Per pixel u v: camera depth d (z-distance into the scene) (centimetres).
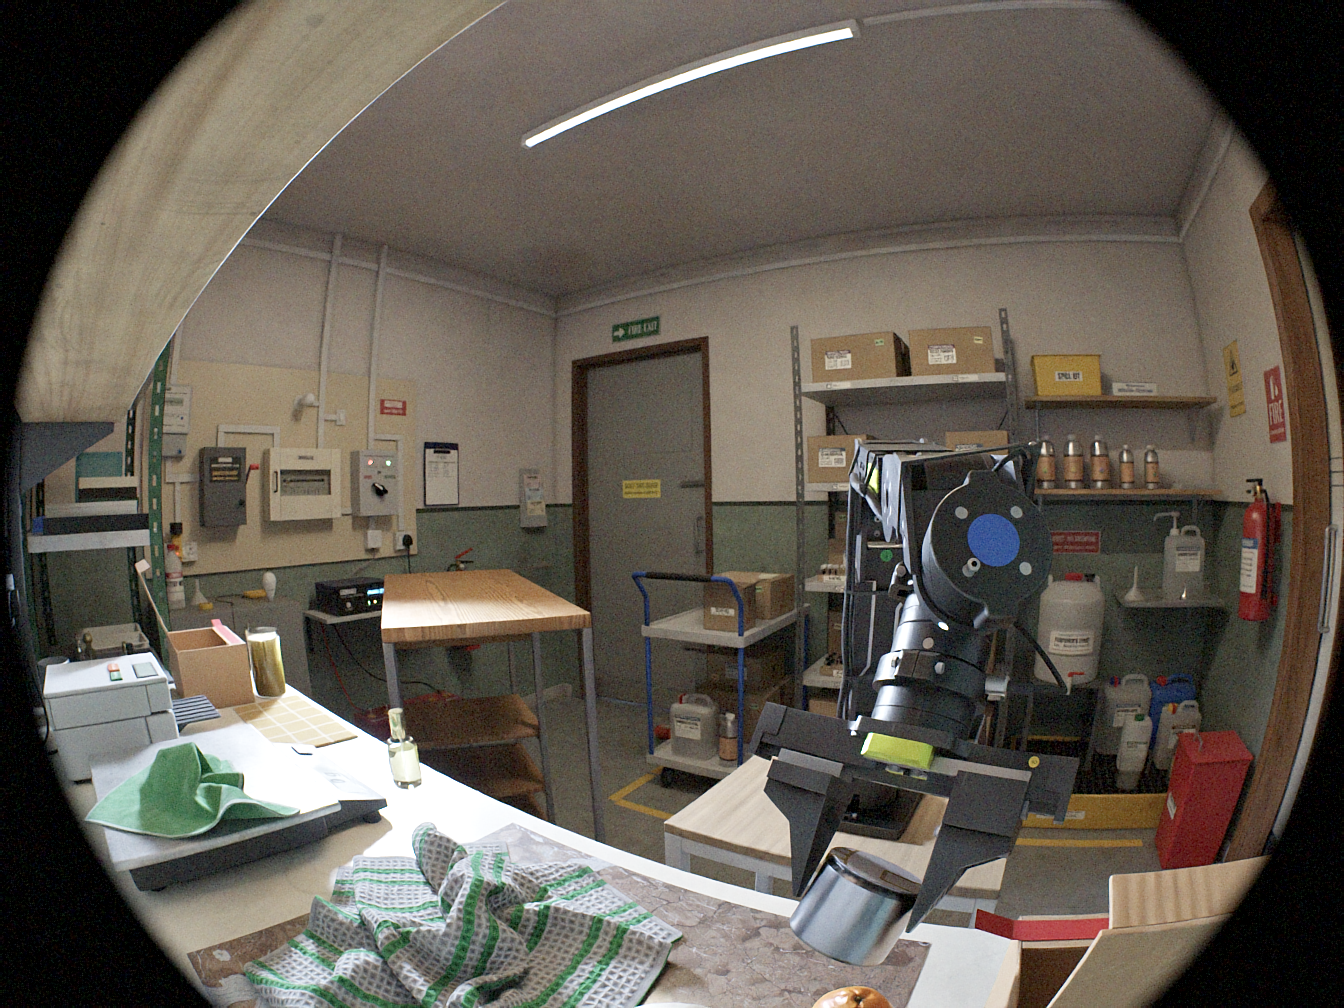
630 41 131.3
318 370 234.8
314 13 12.4
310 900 39.0
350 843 50.7
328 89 17.4
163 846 31.8
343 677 246.0
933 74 136.5
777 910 44.6
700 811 72.6
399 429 274.8
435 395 295.2
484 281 319.0
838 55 134.7
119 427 151.4
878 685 31.3
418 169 190.7
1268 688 115.0
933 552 25.3
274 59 14.0
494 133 174.9
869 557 59.5
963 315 246.4
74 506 76.5
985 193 210.7
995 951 33.5
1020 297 231.1
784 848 62.2
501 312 332.1
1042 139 158.6
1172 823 128.6
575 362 362.4
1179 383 193.1
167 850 31.6
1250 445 142.0
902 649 29.0
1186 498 194.7
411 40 15.8
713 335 313.9
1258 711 119.5
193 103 14.3
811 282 284.0
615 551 363.0
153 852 30.3
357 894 38.5
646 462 349.1
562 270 323.3
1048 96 131.8
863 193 227.5
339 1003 25.2
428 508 293.5
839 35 119.9
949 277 248.0
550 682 369.6
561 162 202.1
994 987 25.9
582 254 301.2
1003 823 22.5
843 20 117.8
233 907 33.8
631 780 255.5
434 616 136.5
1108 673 215.4
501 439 336.7
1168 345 194.3
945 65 130.5
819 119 172.6
